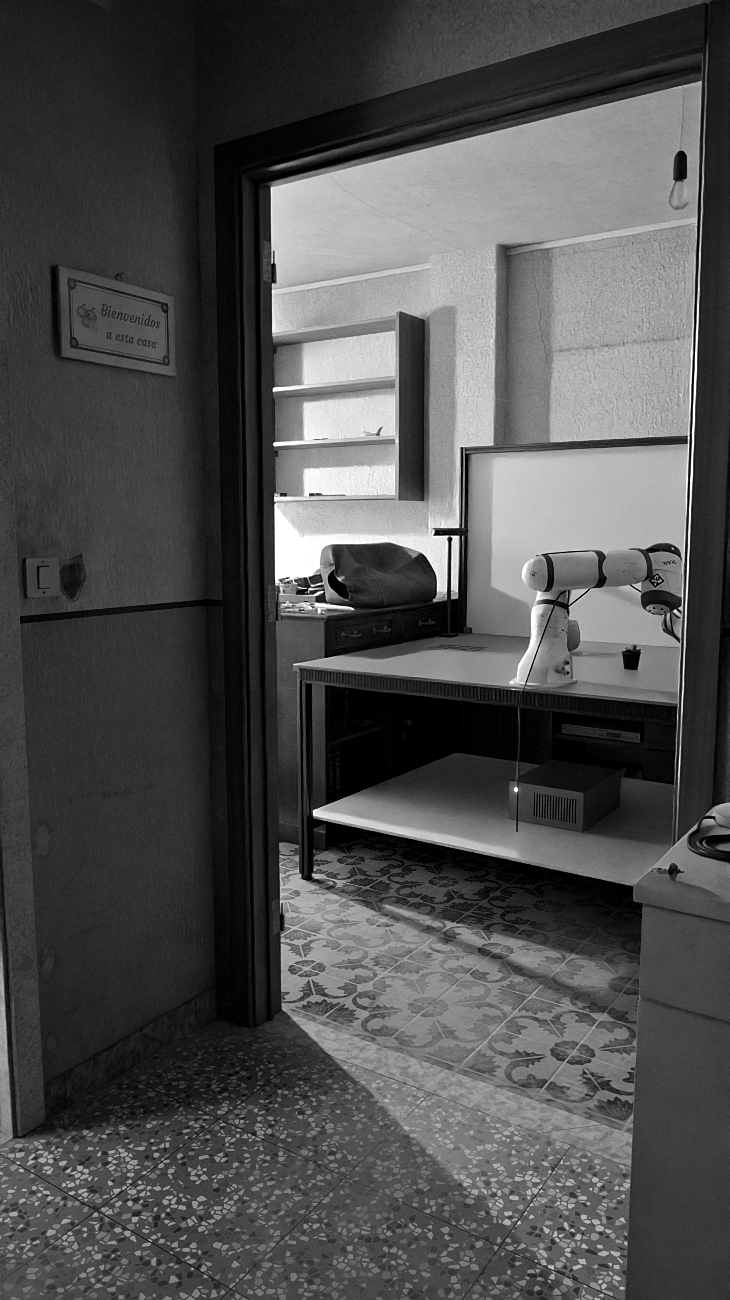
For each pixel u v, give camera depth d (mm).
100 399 2002
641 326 4317
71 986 2046
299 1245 1653
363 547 4100
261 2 2041
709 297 1591
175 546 2214
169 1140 1939
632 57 1617
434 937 2907
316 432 5377
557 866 2865
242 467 2202
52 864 1982
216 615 2303
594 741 4213
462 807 3470
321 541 5439
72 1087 2052
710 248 1582
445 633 4138
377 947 2838
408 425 4859
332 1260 1618
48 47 1833
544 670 2816
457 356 4710
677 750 1716
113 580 2066
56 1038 2021
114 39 1963
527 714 4351
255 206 2163
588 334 4456
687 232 4163
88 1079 2088
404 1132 1966
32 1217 1718
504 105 1768
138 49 2017
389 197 3897
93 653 2034
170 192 2123
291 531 5550
